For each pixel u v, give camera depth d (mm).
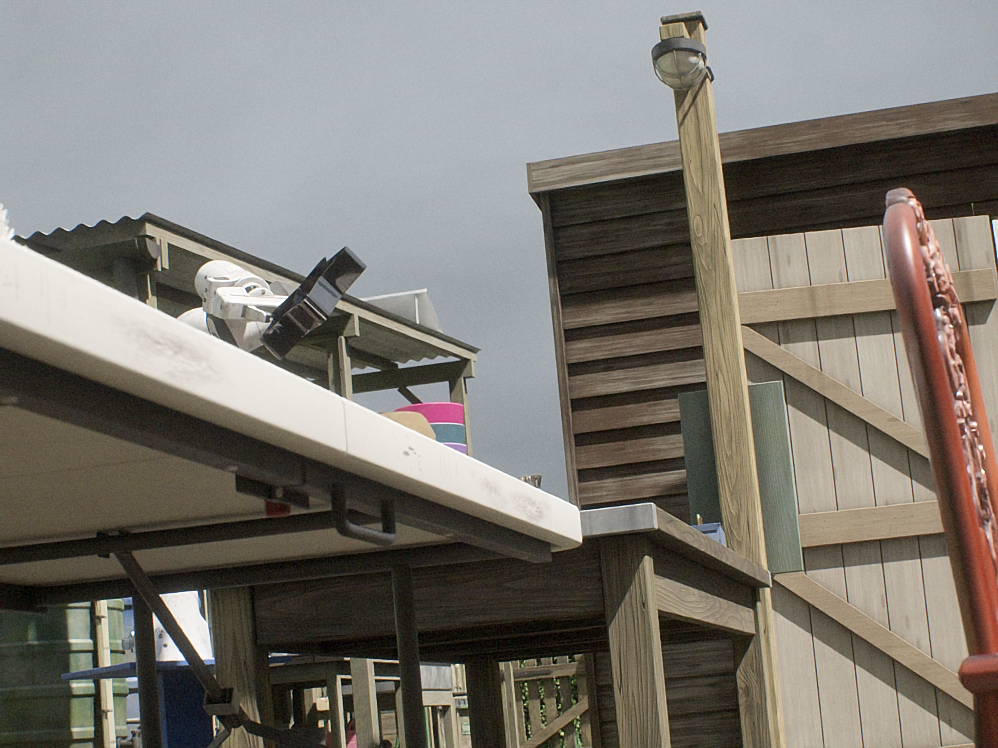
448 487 1679
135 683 6395
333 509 1473
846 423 5695
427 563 2219
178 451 1214
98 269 5789
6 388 972
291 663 7578
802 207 5971
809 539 5617
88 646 5881
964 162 5861
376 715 7415
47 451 1370
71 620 5868
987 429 1858
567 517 2176
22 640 5802
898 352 5723
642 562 2831
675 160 6025
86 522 1782
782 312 5748
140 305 1071
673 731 5802
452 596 2906
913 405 5690
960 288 5723
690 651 5831
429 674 8818
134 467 1478
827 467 5675
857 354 5733
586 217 6134
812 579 5617
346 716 9230
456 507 1771
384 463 1498
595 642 4262
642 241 6077
